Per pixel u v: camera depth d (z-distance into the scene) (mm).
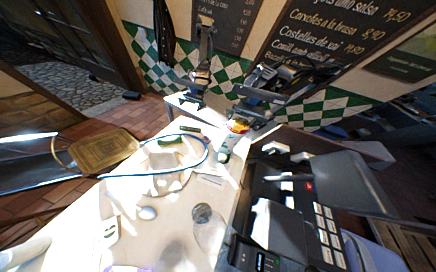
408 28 691
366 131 2460
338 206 226
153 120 1739
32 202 895
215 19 967
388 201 187
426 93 3601
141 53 1525
